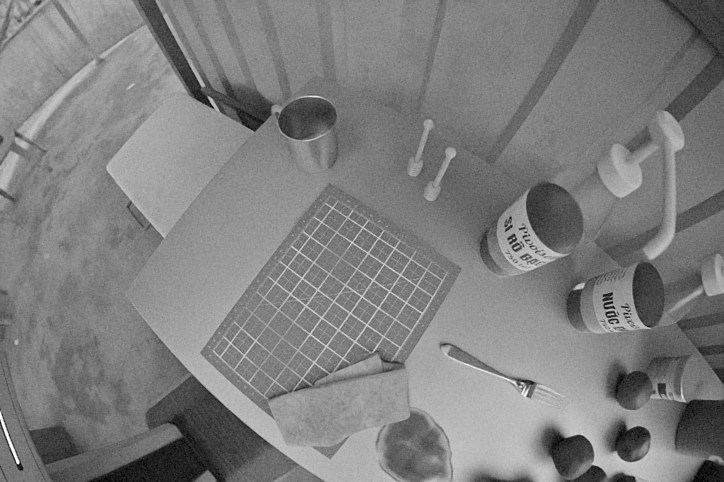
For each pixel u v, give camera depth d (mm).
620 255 431
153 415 759
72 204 1397
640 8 133
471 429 286
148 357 1074
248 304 353
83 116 1704
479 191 393
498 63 346
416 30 407
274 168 422
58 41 1589
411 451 282
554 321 322
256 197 407
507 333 324
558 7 225
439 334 331
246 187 414
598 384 280
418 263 360
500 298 340
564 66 273
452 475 265
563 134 358
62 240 1312
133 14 1950
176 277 372
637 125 254
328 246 374
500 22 288
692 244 254
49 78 1813
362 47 489
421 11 368
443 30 358
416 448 283
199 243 388
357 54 513
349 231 379
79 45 1805
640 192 305
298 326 341
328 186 403
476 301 341
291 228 388
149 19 695
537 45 292
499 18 283
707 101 126
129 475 420
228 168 428
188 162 782
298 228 384
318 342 334
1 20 914
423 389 309
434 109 519
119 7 1783
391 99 572
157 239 1269
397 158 417
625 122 269
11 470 93
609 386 275
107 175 1442
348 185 405
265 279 363
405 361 323
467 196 391
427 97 504
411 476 270
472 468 266
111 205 1362
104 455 404
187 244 388
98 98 1758
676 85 164
